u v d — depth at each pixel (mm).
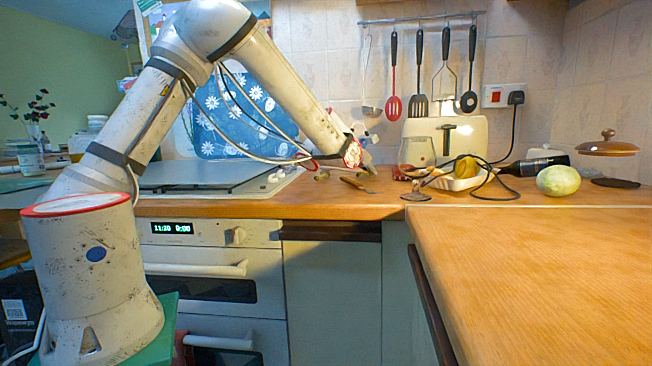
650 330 247
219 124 1269
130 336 398
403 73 1147
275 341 793
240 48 518
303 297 752
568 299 293
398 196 712
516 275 340
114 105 4274
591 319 263
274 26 1182
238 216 704
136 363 385
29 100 3208
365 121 1206
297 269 737
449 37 1035
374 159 1233
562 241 427
